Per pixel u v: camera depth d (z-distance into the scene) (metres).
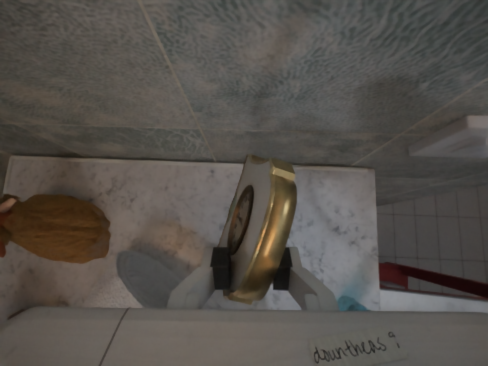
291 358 0.087
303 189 0.391
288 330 0.096
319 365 0.085
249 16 0.128
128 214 0.396
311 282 0.124
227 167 0.402
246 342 0.092
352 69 0.166
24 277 0.386
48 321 0.101
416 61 0.155
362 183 0.389
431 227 1.234
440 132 0.249
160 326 0.098
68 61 0.171
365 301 0.362
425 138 0.270
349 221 0.381
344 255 0.373
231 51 0.154
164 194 0.399
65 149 0.378
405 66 0.160
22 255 0.392
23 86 0.206
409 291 0.445
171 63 0.168
